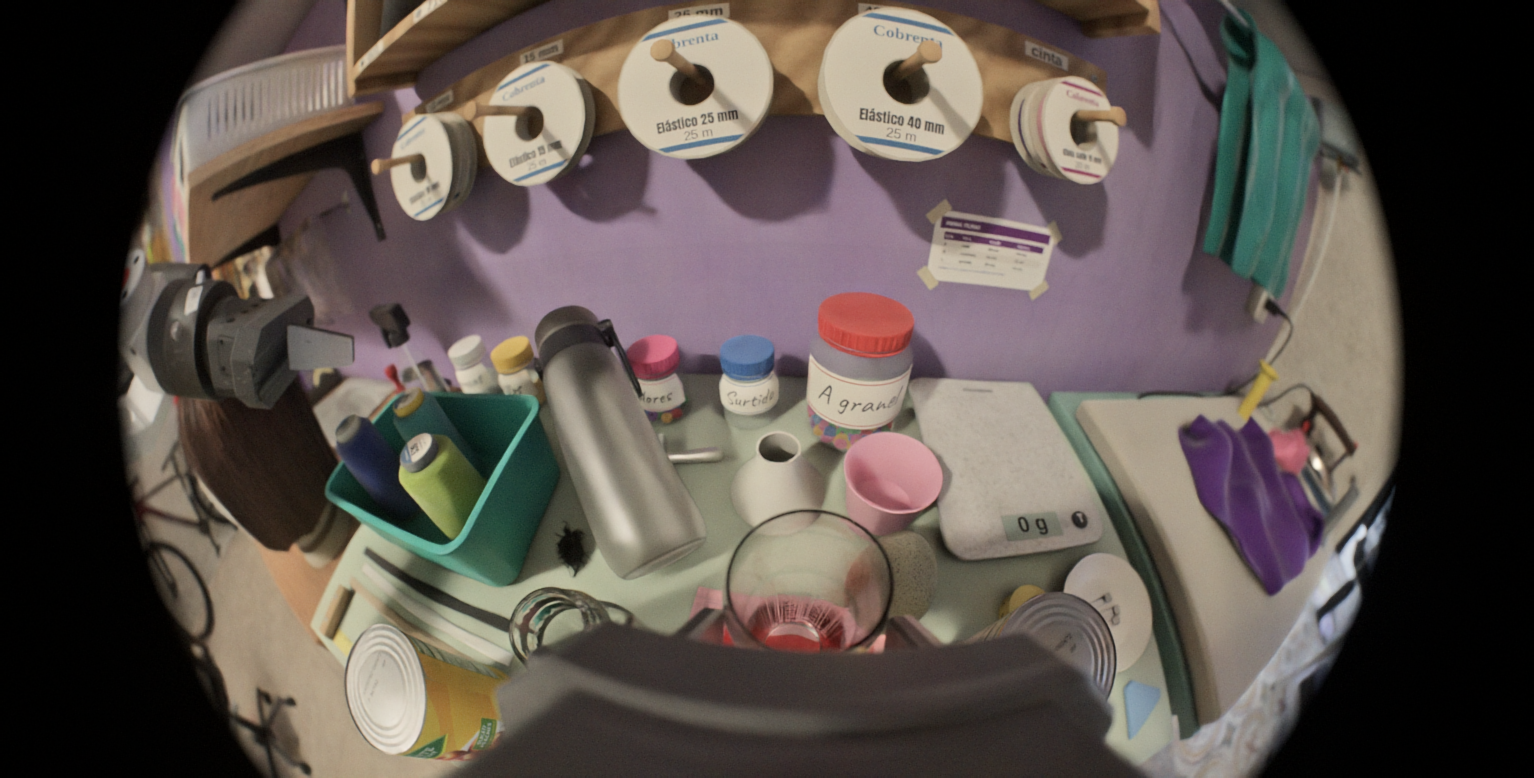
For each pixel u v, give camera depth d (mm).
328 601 136
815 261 344
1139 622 135
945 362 401
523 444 245
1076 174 188
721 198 312
